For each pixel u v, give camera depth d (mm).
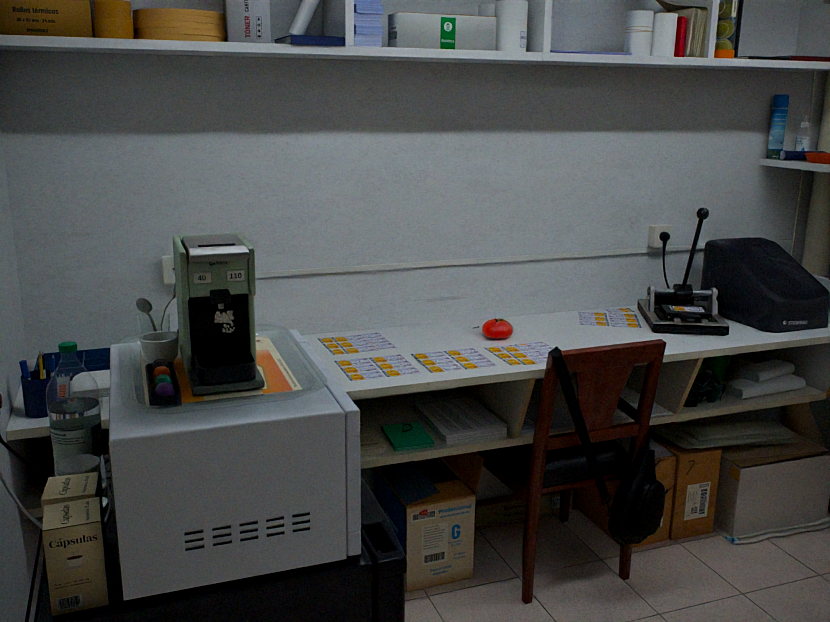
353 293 2742
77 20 2070
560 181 2912
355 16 2277
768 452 3077
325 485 1270
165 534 1198
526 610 2583
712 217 3184
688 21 2653
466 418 2604
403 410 2751
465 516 2680
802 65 2829
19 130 2279
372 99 2604
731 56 2752
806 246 3302
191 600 1228
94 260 2431
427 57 2361
